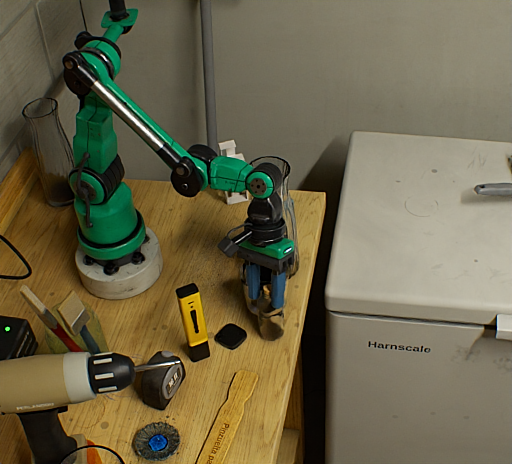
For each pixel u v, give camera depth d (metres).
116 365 0.798
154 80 1.722
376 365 1.369
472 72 1.537
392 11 1.479
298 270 1.220
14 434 1.020
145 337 1.140
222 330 1.128
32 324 1.175
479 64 1.520
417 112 1.639
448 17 1.460
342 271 1.280
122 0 1.261
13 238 1.333
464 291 1.223
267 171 0.972
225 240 0.984
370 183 1.446
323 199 1.346
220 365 1.090
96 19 1.631
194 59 1.660
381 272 1.271
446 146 1.517
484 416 1.421
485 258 1.275
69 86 0.948
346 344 1.342
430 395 1.404
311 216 1.314
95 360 0.802
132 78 1.729
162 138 0.982
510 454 1.504
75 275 1.250
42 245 1.312
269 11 1.538
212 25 1.589
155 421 1.025
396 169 1.472
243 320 1.151
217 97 1.722
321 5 1.504
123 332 1.150
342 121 1.699
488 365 1.308
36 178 1.451
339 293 1.249
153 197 1.386
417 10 1.465
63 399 0.790
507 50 1.481
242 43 1.607
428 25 1.484
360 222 1.367
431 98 1.606
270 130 1.759
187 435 1.005
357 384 1.422
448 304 1.214
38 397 0.781
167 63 1.681
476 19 1.449
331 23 1.529
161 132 0.983
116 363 0.799
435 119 1.642
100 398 1.060
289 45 1.587
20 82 1.384
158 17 1.599
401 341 1.306
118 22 1.271
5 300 1.218
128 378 0.802
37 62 1.443
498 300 1.202
